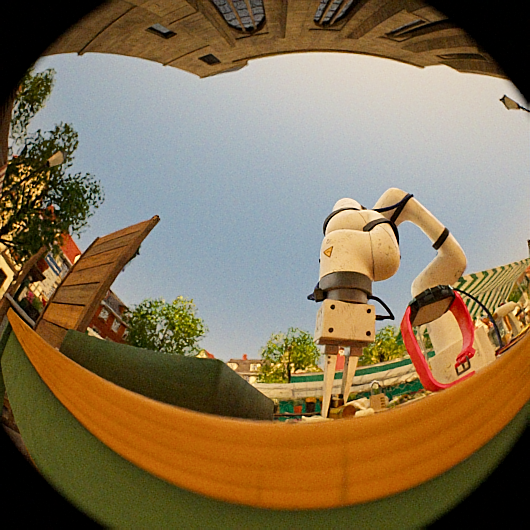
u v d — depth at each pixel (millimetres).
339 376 4898
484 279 1788
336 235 266
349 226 314
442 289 108
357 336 200
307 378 5099
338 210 362
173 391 88
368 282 227
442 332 252
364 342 204
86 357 109
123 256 801
